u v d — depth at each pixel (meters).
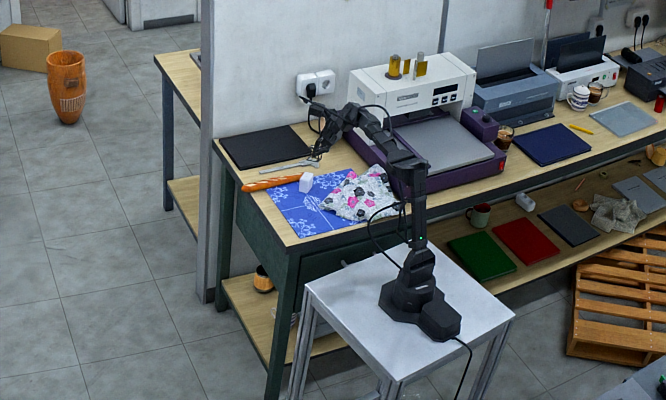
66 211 4.268
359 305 2.189
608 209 3.317
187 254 3.852
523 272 3.090
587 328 2.789
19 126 5.136
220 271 3.348
